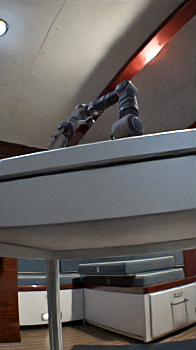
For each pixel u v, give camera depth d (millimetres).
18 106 2016
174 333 1324
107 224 151
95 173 152
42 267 2329
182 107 2260
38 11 1223
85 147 157
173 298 1376
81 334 1517
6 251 590
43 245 688
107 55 1635
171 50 1599
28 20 1275
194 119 2456
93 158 153
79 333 1544
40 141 2518
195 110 2311
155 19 1336
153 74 1840
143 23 1372
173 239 770
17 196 159
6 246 595
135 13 1294
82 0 1185
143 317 1258
